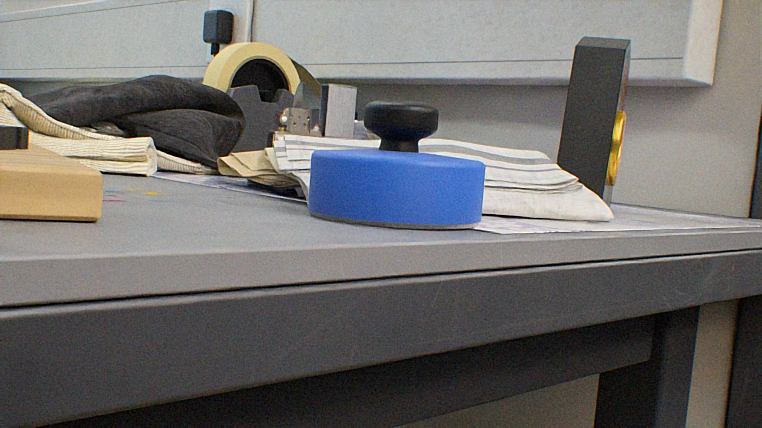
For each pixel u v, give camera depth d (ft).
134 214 0.965
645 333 1.859
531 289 1.100
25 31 4.826
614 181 1.714
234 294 0.759
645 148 2.311
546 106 2.539
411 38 2.679
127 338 0.685
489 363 1.448
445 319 0.979
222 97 2.145
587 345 1.682
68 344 0.649
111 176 1.634
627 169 2.350
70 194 0.830
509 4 2.406
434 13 2.609
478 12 2.486
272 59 2.778
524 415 2.604
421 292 0.942
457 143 1.605
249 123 2.680
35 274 0.624
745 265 1.621
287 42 3.126
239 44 2.729
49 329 0.637
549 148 2.532
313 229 0.964
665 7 2.072
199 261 0.726
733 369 2.133
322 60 2.986
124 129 2.000
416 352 0.949
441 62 2.589
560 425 2.512
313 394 1.159
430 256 0.945
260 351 0.787
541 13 2.330
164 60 3.747
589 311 1.215
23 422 0.632
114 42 4.074
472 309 1.014
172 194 1.309
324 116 1.932
